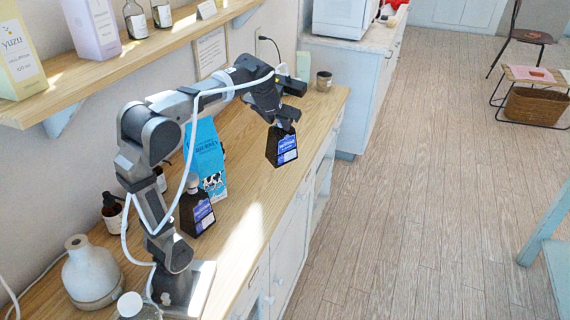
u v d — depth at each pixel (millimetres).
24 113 565
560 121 3150
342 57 2170
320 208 2033
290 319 1633
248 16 1380
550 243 1745
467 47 4632
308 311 1666
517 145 2829
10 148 719
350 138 2469
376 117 2837
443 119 3129
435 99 3432
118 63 733
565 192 1603
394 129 2976
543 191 2393
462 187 2404
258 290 1054
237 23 1413
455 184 2427
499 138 2904
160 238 676
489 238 2052
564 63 4257
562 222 2169
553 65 4199
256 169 1188
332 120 1459
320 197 2106
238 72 672
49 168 811
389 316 1657
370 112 2306
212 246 928
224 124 1410
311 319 1635
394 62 3407
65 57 750
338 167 2545
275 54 1932
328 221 2124
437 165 2593
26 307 783
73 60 739
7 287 670
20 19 567
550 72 3003
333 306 1689
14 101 594
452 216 2184
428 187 2395
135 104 584
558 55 4469
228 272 866
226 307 794
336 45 2133
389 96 3459
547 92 3126
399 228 2094
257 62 709
